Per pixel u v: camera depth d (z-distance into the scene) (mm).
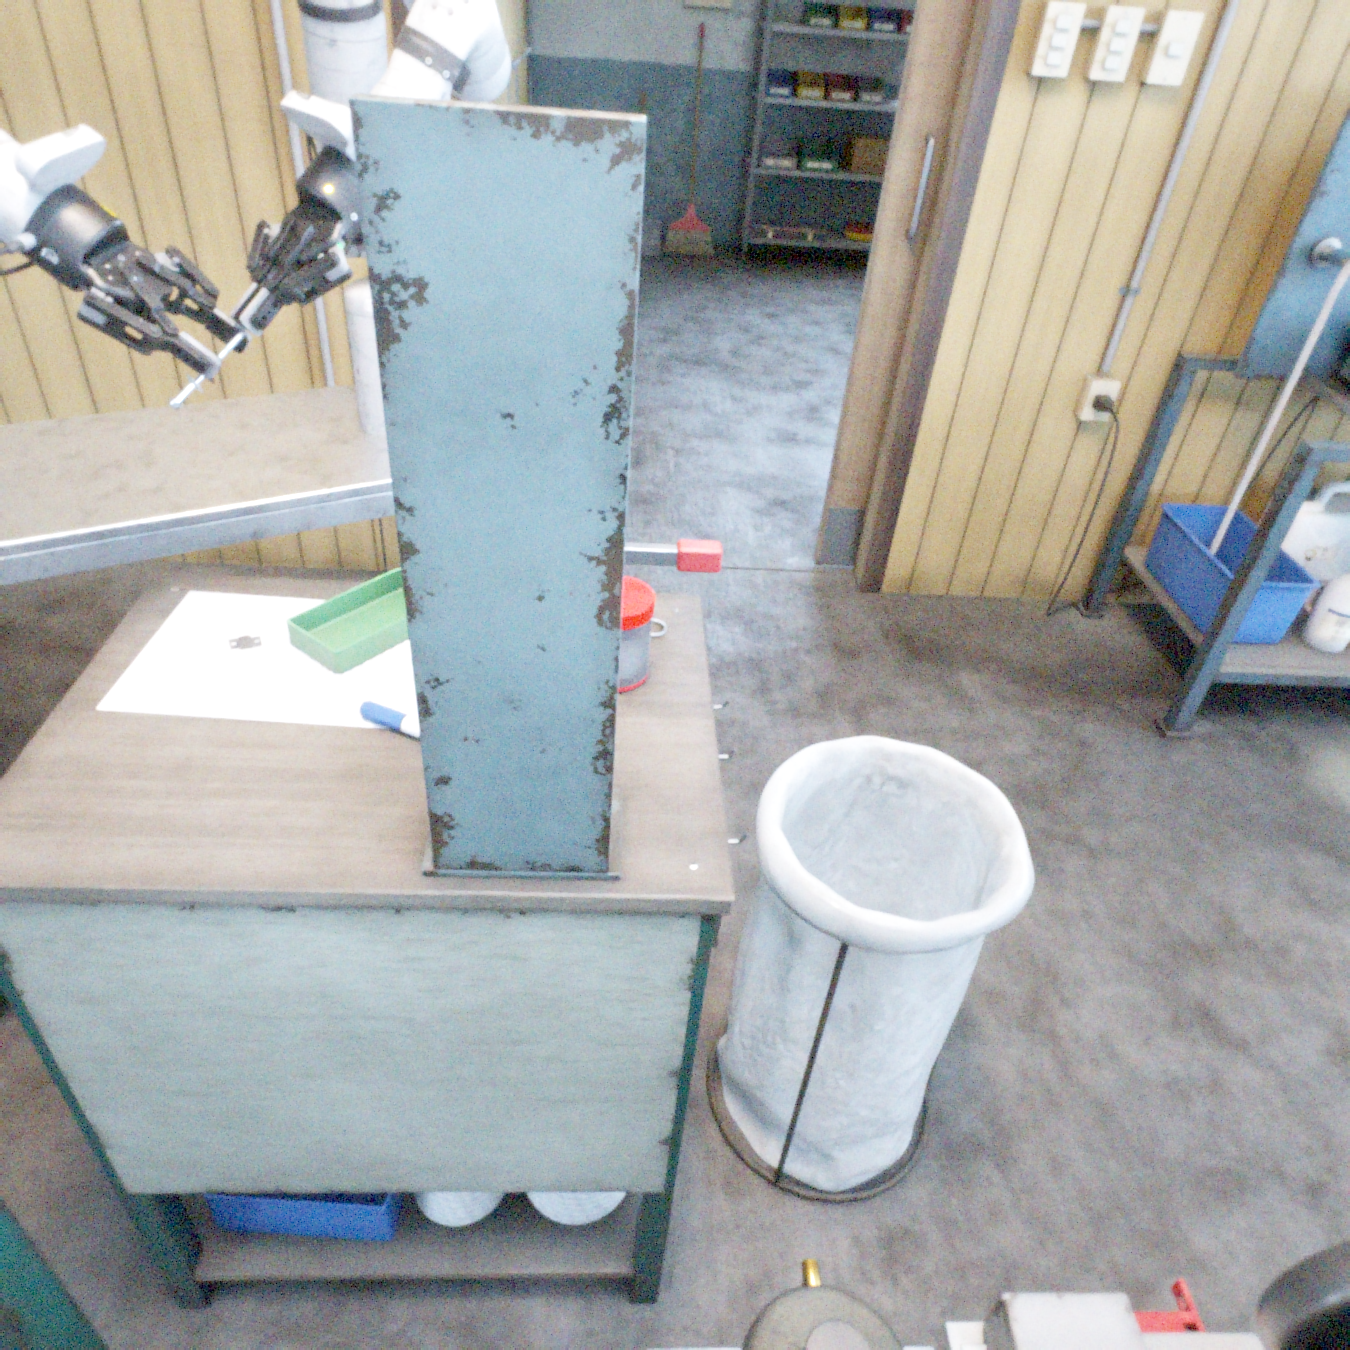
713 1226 1334
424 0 860
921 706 2320
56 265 803
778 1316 620
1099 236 2185
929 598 2728
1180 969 1743
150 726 891
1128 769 2183
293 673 968
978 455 2496
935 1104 1501
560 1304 1245
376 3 1075
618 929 798
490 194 476
